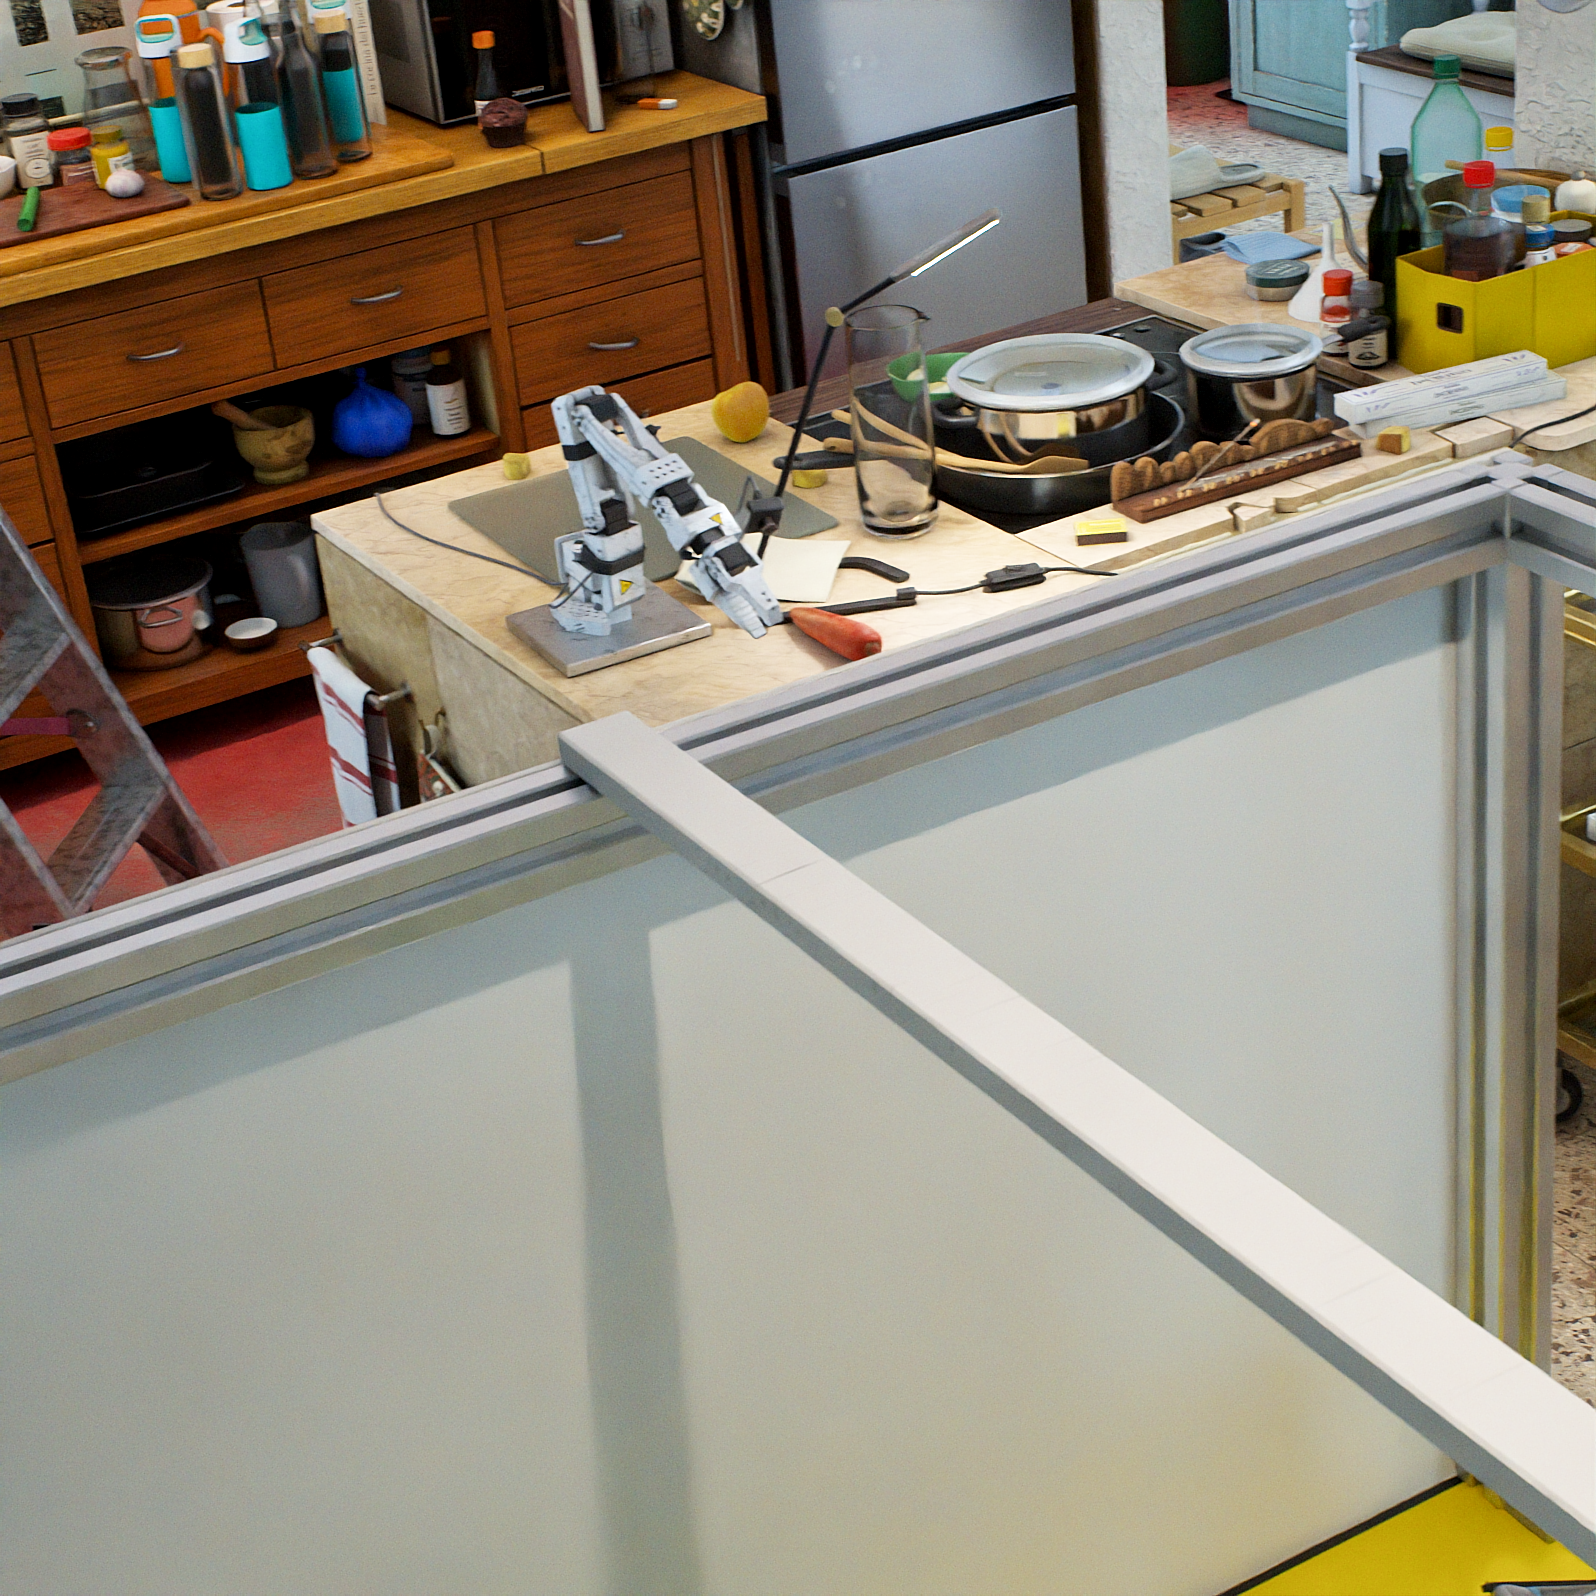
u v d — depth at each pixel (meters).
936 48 5.156
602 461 3.103
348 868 1.271
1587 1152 3.614
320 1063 1.334
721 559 2.963
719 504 3.010
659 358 5.166
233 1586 1.411
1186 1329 1.677
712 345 5.214
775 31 4.986
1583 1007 3.626
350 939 1.272
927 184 5.241
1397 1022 1.675
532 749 3.179
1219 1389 1.708
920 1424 1.599
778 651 3.104
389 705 3.546
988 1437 1.629
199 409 5.266
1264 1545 1.777
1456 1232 1.761
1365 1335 0.901
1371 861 1.620
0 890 3.882
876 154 5.210
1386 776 1.603
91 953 1.226
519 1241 1.424
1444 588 1.576
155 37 4.733
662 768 1.291
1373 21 7.220
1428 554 1.517
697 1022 1.431
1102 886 1.529
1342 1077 1.668
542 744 3.148
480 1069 1.378
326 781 4.866
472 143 4.956
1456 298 3.546
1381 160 3.613
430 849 1.279
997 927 1.504
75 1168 1.291
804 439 3.657
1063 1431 1.656
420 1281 1.403
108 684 4.189
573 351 5.076
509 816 1.300
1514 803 1.601
